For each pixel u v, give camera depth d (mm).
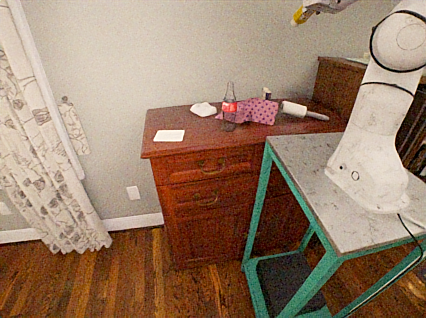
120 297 1018
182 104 1023
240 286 1087
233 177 785
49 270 1113
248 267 1048
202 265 1130
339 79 899
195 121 812
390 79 365
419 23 232
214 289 1075
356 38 1019
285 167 531
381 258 1162
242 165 765
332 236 339
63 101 858
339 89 910
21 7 634
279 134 721
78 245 1179
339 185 450
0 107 691
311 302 793
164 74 922
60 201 974
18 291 989
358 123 412
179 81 957
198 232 944
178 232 899
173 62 902
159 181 716
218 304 1004
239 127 766
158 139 693
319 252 1242
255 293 926
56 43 736
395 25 254
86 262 1181
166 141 682
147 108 991
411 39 244
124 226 1385
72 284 1056
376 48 301
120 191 1228
